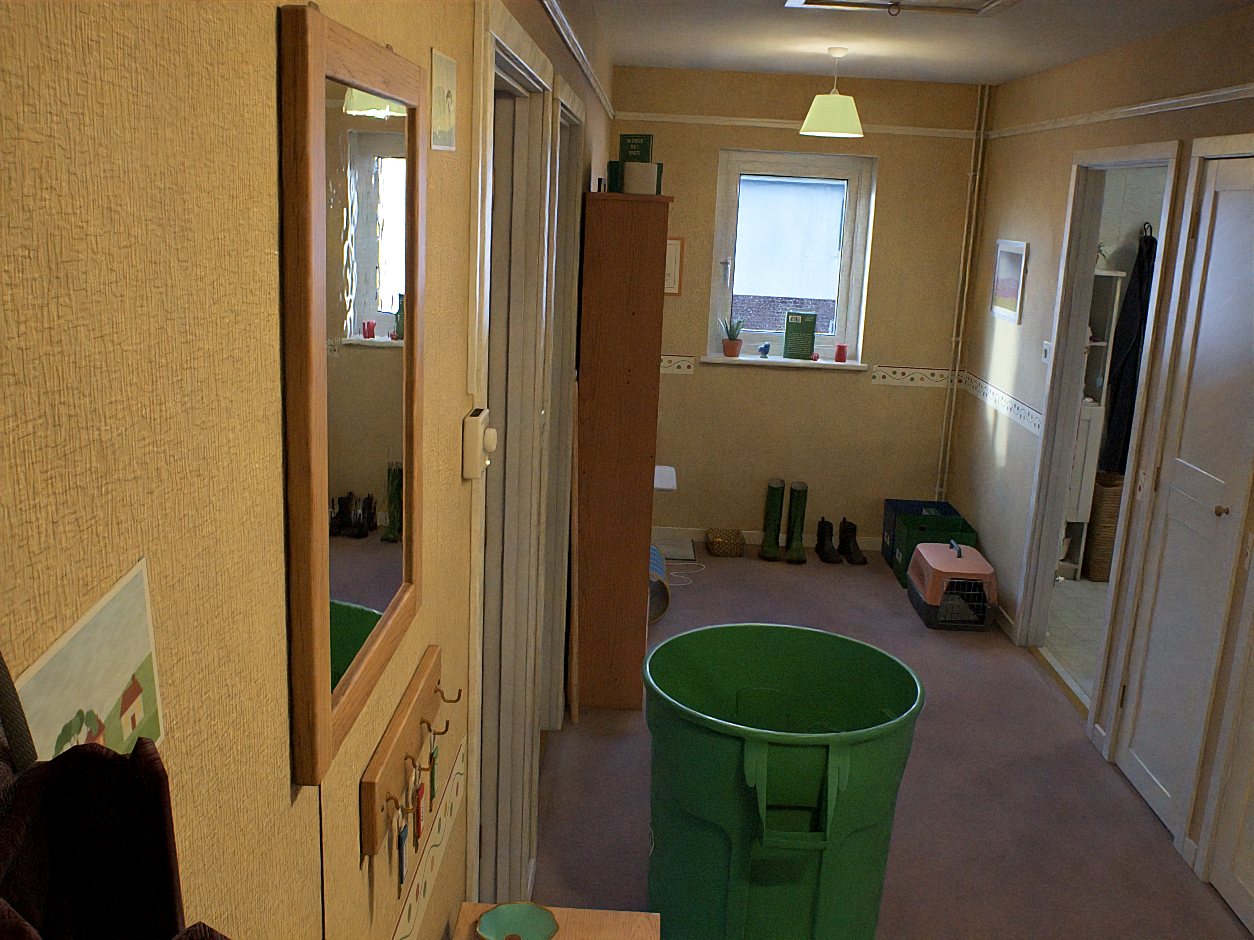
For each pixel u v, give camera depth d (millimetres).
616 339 3900
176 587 630
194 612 658
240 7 676
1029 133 5195
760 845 2395
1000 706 4377
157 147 575
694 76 5767
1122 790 3766
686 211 5918
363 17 956
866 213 6047
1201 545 3424
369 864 1146
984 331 5768
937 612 5115
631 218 3809
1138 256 5807
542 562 2928
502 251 2520
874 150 5830
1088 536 5966
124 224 544
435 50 1258
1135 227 5887
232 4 663
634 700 4194
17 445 460
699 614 5202
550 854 3257
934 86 5754
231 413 702
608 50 5174
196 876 678
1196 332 3522
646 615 4120
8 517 456
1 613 454
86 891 286
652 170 3840
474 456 1604
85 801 261
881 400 6118
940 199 5878
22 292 457
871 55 4872
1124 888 3207
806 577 5787
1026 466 5030
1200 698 3327
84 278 508
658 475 5466
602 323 3889
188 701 655
